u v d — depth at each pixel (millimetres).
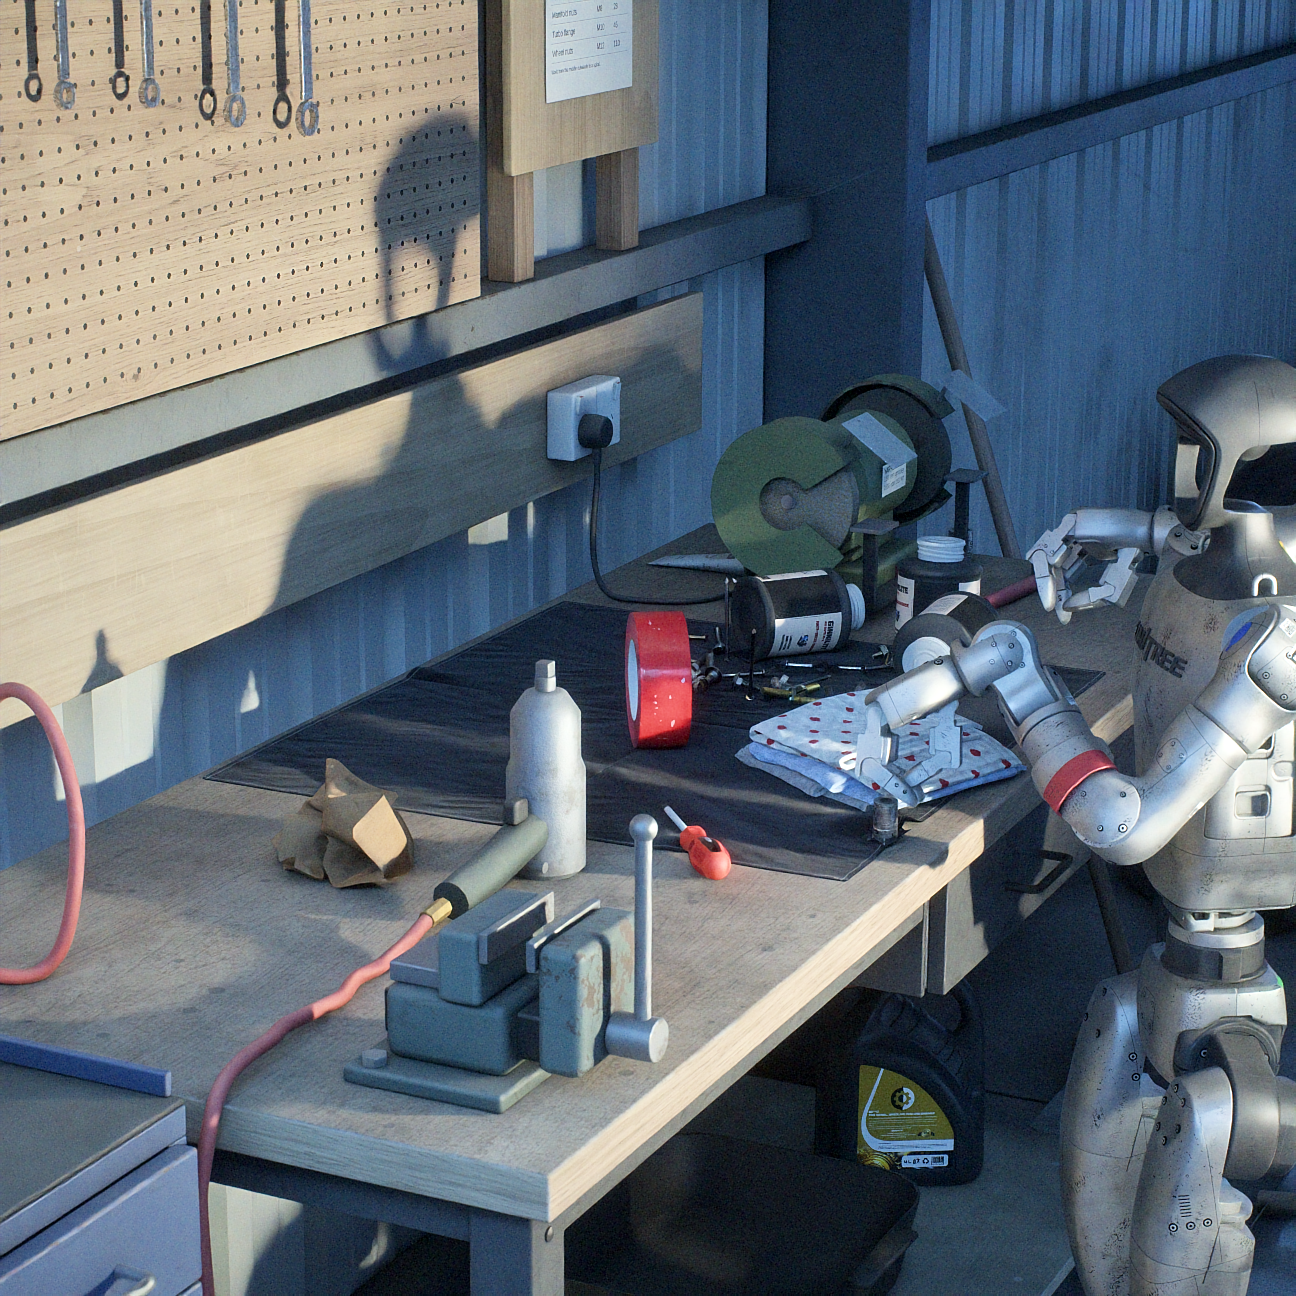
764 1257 3557
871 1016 3687
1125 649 3378
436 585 3500
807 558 3436
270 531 3025
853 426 3398
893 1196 3547
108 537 2785
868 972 2872
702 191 4002
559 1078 2277
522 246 3462
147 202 2756
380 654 3408
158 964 2488
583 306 3585
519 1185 2133
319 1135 2198
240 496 2970
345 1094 2248
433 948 2290
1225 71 5846
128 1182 2050
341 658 3334
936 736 2739
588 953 2183
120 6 2684
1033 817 3027
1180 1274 2768
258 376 2994
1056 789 2654
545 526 3720
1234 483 5749
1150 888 5217
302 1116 2211
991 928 2953
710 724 3107
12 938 2540
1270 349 6599
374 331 3178
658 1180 3633
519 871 2677
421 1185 2170
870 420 3578
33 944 2528
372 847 2609
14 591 2672
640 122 3658
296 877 2682
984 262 4964
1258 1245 4012
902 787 2719
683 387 3823
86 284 2690
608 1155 2202
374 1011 2397
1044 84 5148
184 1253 2104
